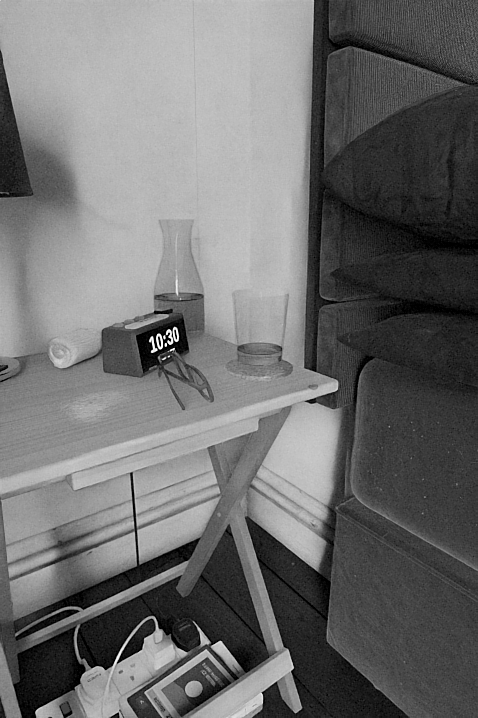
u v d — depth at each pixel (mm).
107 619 931
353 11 538
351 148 449
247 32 944
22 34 713
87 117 802
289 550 1131
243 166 1017
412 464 584
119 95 825
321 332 668
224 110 957
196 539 1173
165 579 930
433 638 599
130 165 868
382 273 523
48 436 444
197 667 773
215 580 1037
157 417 487
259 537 1179
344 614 737
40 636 782
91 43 776
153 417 487
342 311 644
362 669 726
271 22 896
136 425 468
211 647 822
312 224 646
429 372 488
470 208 393
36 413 497
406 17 588
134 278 927
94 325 901
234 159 999
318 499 1042
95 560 1002
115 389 567
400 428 590
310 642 880
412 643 631
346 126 573
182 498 1118
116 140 842
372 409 621
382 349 513
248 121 997
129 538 1043
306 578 1041
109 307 911
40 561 925
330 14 556
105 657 847
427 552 604
